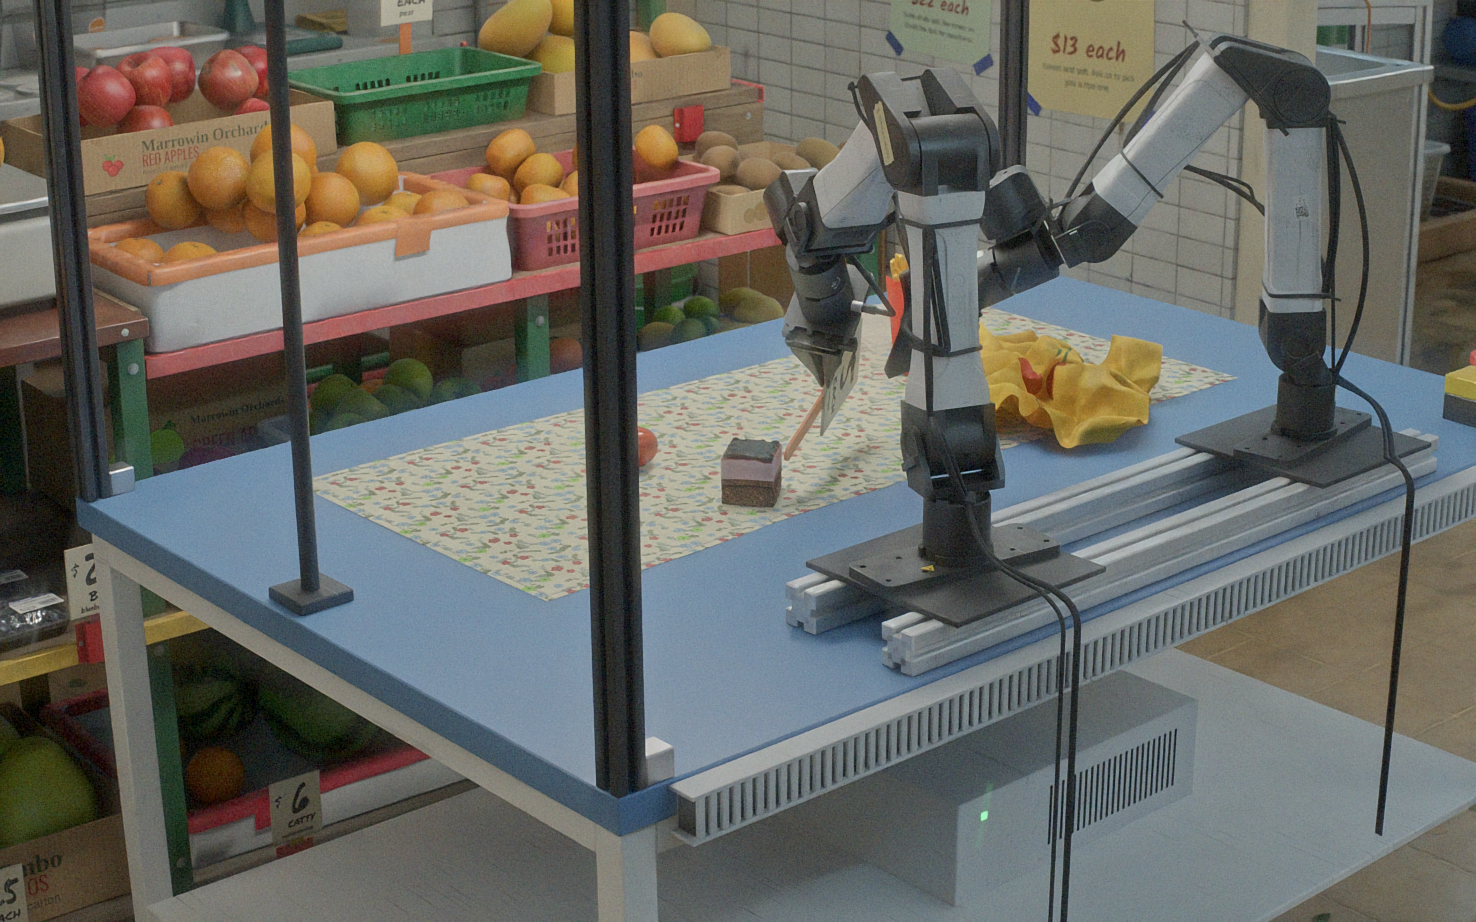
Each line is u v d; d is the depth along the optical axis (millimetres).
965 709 2152
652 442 2661
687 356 3076
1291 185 2501
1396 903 3190
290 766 3255
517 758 2043
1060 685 2188
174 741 2910
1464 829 3381
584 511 2556
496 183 3170
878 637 2245
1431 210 6655
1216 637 4031
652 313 3879
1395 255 4278
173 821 2937
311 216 2986
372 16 4579
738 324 3452
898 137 2174
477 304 3049
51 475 3201
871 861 2835
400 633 2259
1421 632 4038
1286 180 2500
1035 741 2852
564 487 2625
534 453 2730
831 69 4698
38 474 3240
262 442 3267
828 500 2582
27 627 2782
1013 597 2209
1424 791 2989
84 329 2544
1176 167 2503
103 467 2593
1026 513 2442
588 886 2793
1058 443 2753
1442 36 6867
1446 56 6987
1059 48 4219
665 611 2306
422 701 2141
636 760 1946
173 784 2924
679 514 2546
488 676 2168
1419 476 2635
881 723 2081
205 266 2797
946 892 2747
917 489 2246
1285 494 2474
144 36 4308
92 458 2589
